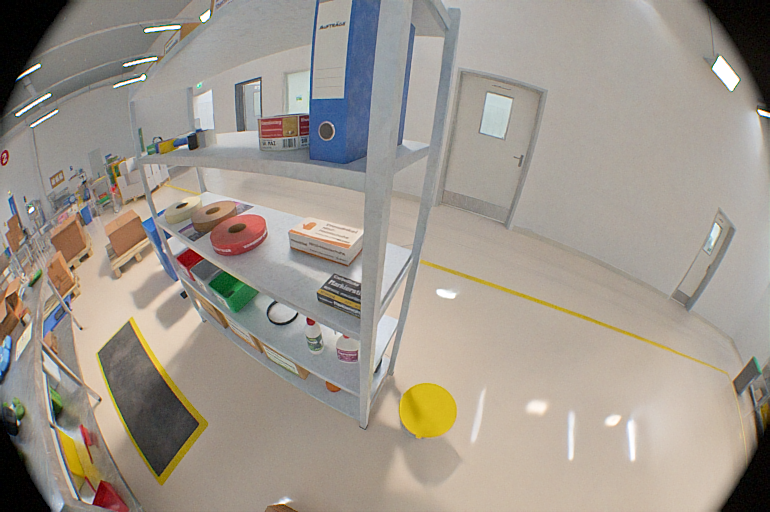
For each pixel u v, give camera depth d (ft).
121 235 5.471
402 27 0.610
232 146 1.722
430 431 2.993
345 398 3.675
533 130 7.867
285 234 2.868
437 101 1.728
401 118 1.642
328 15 0.689
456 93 8.131
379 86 0.788
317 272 2.354
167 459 2.090
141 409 2.583
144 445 2.035
